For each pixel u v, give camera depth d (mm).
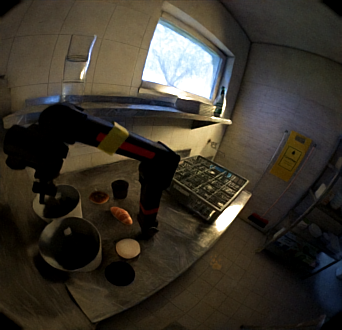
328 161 795
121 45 406
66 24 178
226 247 1280
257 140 1399
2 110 179
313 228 823
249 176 1575
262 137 1345
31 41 137
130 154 248
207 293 746
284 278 772
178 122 987
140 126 781
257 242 1351
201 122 1036
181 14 427
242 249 1253
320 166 898
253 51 1004
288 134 1113
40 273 146
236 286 799
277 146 1240
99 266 333
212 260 1110
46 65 263
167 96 770
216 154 1857
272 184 1367
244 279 869
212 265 1052
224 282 856
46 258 189
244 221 1711
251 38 864
